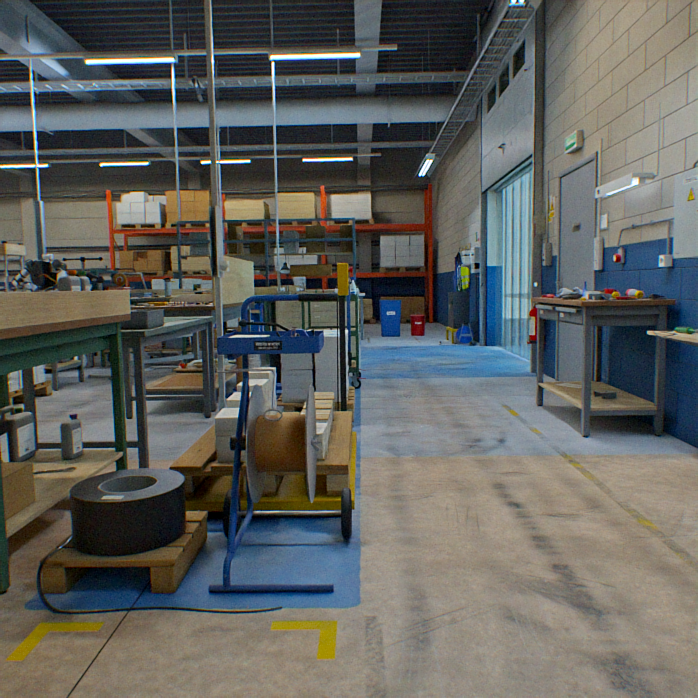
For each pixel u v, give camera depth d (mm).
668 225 4124
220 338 2205
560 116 6360
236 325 14170
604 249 5266
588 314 4087
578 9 5798
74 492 2242
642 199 4545
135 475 2434
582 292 4469
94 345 2998
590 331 4097
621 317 4130
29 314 2253
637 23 4583
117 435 3220
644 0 4466
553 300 4629
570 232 6114
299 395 4810
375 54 9022
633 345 4732
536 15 6734
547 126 6803
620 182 4407
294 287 10978
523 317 8403
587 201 5645
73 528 2227
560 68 6338
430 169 10927
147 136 13641
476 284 10659
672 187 4107
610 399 4421
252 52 8529
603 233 5283
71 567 2180
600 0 5272
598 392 4481
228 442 2874
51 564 2128
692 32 3833
